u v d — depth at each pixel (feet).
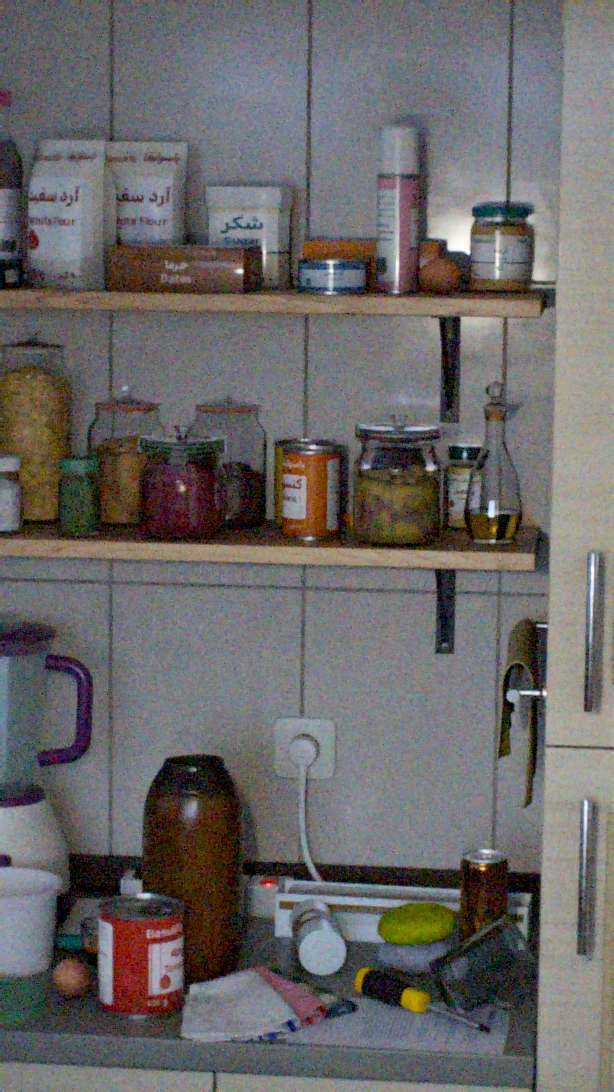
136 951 9.534
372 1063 9.279
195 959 9.916
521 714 11.045
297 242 10.878
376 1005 9.765
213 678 11.175
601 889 9.130
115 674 11.222
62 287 10.398
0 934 9.988
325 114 10.791
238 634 11.136
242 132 10.840
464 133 10.737
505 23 10.657
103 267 10.384
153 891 9.917
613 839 9.094
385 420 10.938
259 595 11.102
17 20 10.883
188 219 10.917
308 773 11.147
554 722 9.068
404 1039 9.381
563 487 8.952
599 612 8.997
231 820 9.874
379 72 10.742
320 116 10.794
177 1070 9.403
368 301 10.056
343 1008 9.669
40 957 10.089
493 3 10.651
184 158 10.644
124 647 11.201
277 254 10.609
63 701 11.265
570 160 8.797
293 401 10.971
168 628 11.167
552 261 10.768
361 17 10.720
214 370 10.991
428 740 11.105
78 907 10.713
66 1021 9.537
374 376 10.918
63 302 10.192
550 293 10.787
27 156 10.957
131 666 11.209
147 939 9.530
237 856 9.931
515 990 9.968
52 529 10.635
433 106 10.736
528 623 10.440
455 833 11.148
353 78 10.758
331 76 10.767
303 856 11.239
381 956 10.213
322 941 10.109
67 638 11.225
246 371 10.976
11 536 10.415
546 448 10.877
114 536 10.451
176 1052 9.357
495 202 10.762
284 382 10.964
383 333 10.889
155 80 10.852
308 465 10.385
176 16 10.805
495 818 11.127
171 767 9.881
